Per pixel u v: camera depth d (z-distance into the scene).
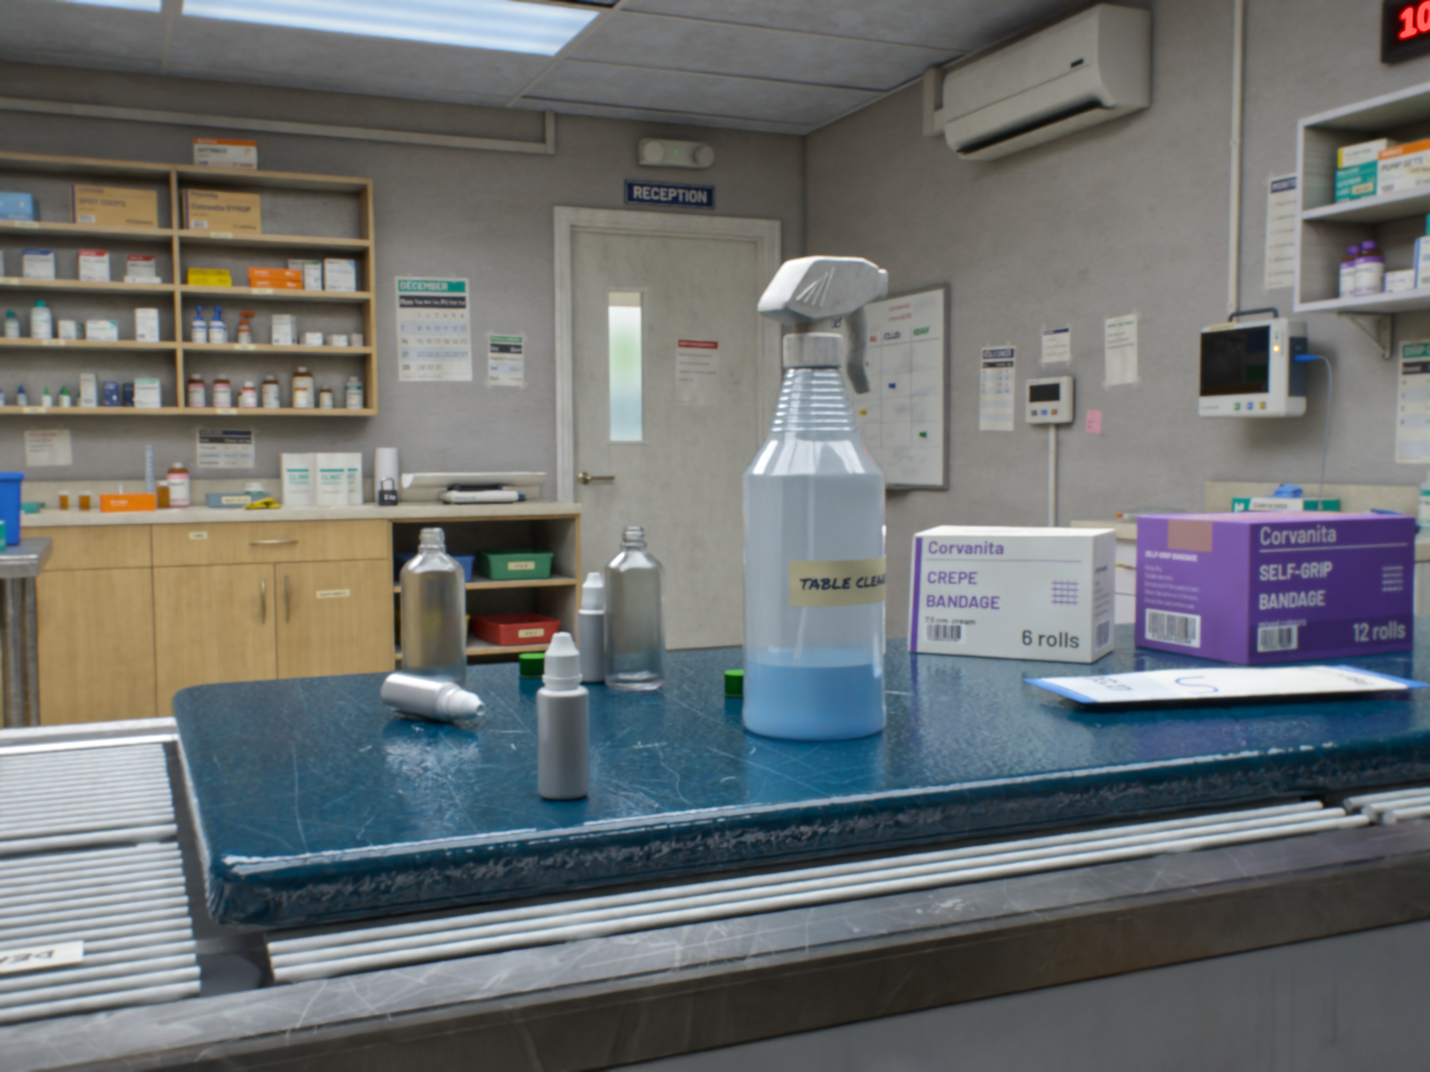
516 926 0.588
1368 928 0.653
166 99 5.323
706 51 5.071
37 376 5.198
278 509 5.008
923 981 0.558
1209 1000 0.620
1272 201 3.819
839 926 0.577
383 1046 0.475
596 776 0.719
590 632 1.006
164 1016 0.491
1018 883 0.633
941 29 4.812
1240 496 3.928
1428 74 3.366
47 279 5.005
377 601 5.131
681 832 0.639
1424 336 3.394
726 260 6.328
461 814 0.646
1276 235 3.809
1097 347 4.512
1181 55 4.126
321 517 5.025
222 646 4.931
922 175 5.449
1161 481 4.255
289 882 0.573
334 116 5.562
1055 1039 0.588
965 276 5.196
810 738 0.801
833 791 0.684
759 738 0.812
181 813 0.975
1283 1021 0.637
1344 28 3.587
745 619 0.829
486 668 1.084
